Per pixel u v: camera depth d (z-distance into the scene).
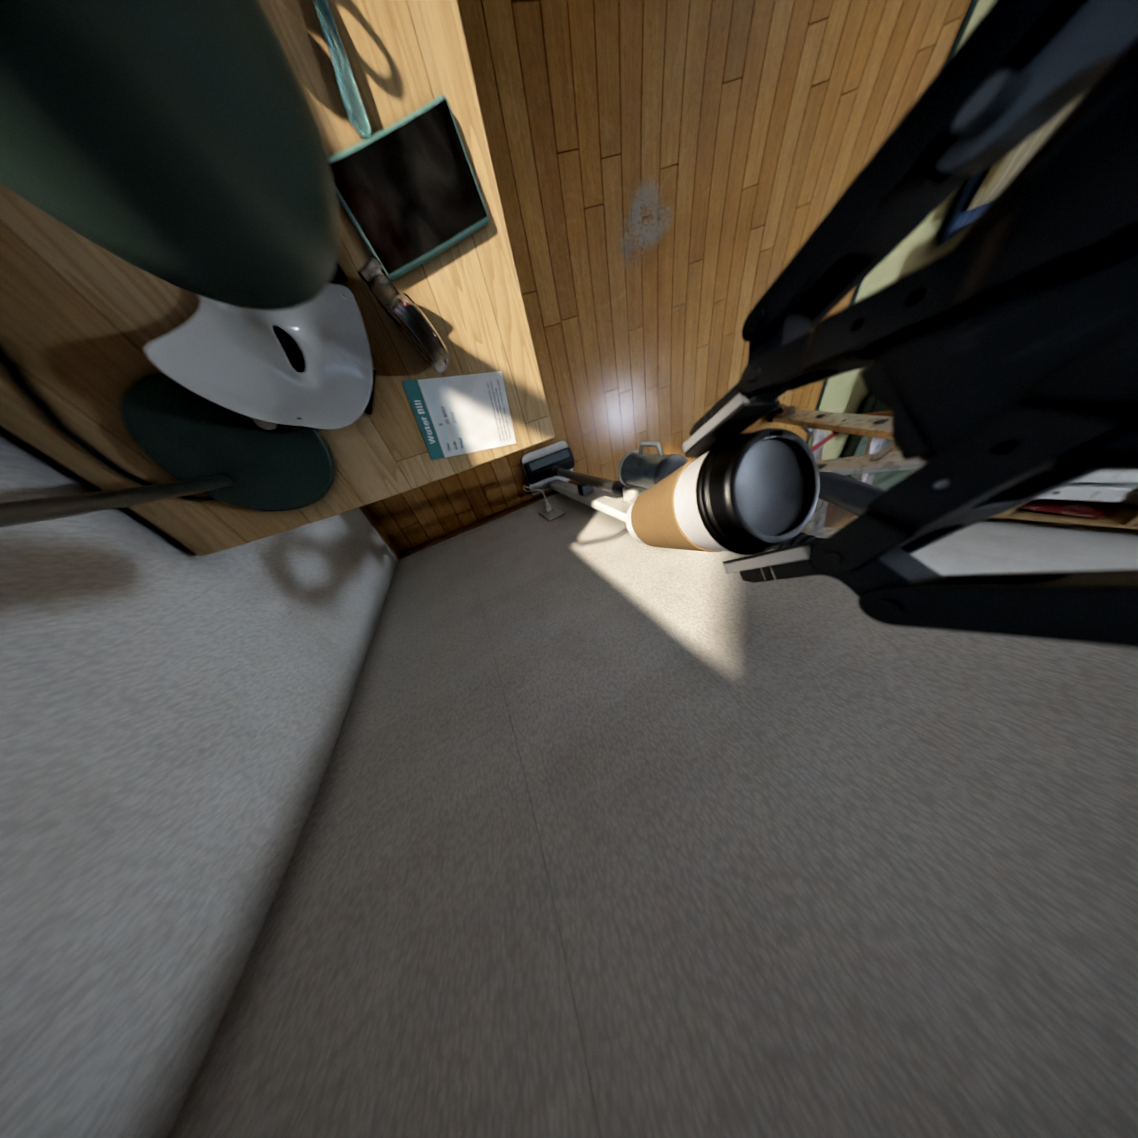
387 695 0.494
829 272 0.106
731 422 0.129
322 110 0.290
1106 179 0.059
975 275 0.069
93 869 0.239
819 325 0.091
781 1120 0.183
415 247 0.329
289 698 0.405
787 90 1.052
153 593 0.327
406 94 0.303
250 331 0.308
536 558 0.770
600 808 0.287
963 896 0.219
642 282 1.077
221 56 0.116
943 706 0.297
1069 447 0.063
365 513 0.956
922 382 0.079
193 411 0.311
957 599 0.078
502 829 0.296
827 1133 0.180
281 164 0.131
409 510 1.064
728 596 0.470
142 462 0.326
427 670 0.517
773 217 1.190
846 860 0.234
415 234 0.326
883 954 0.207
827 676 0.335
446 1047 0.221
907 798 0.253
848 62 1.101
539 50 0.793
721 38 0.934
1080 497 2.399
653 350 1.199
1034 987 0.199
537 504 1.181
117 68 0.104
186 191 0.120
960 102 0.075
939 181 0.085
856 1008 0.197
